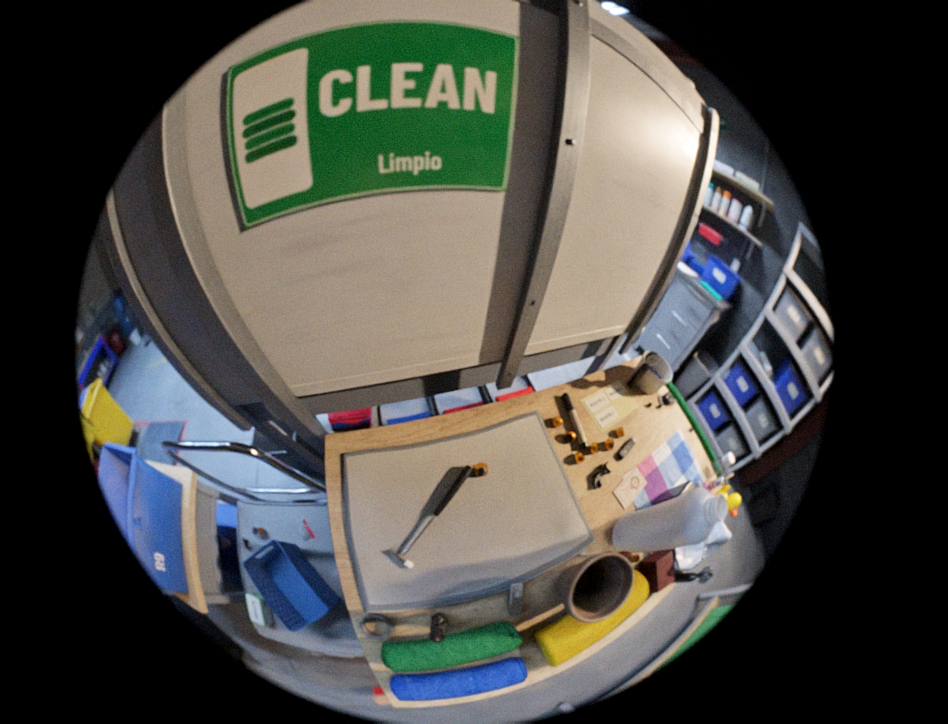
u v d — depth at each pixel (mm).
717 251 993
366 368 376
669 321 1318
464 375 535
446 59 95
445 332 367
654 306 468
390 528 292
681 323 1204
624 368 546
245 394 329
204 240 135
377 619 171
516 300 357
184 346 207
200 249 131
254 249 182
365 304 289
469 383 566
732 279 762
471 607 201
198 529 272
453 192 215
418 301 310
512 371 471
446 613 192
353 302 281
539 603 197
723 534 121
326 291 257
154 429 758
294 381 347
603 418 440
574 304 402
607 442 387
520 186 223
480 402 1121
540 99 139
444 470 371
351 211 199
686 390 1326
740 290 850
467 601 209
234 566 390
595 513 301
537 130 170
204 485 406
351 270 249
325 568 422
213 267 159
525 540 281
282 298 240
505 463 382
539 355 565
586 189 235
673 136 148
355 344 332
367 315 302
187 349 213
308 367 335
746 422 680
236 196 131
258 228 169
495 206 237
